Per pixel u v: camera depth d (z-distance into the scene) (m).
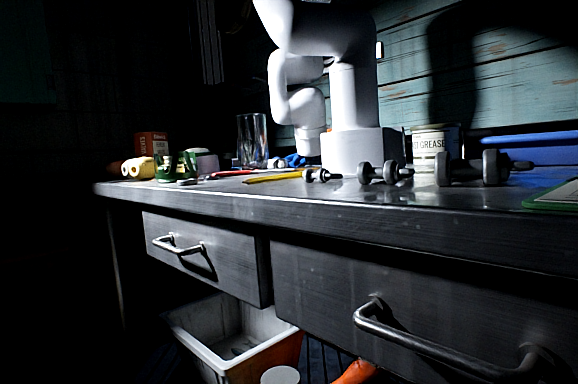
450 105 0.834
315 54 0.550
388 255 0.308
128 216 1.915
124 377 1.159
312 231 0.337
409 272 0.294
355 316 0.298
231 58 1.492
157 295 1.538
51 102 1.401
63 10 1.680
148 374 1.101
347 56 0.541
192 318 1.220
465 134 0.918
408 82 0.907
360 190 0.368
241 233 0.484
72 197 1.727
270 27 0.542
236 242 0.497
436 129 0.701
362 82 0.540
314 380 1.018
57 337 1.308
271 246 0.436
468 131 0.910
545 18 0.678
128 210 1.914
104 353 1.659
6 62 1.302
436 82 0.852
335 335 0.370
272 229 0.430
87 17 1.751
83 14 1.739
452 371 0.275
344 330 0.359
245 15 1.292
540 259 0.197
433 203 0.256
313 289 0.387
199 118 2.195
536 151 0.492
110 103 1.836
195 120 2.095
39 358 1.273
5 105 1.351
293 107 0.746
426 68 0.867
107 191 0.888
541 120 0.702
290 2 0.509
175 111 2.085
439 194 0.299
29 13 1.345
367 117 0.546
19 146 1.578
